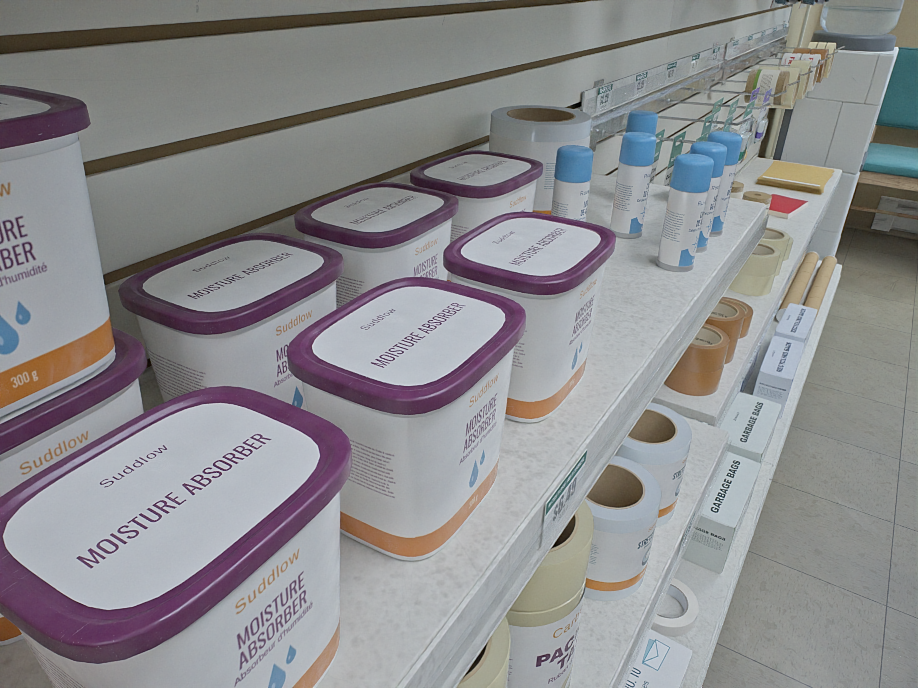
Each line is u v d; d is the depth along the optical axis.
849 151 2.663
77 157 0.283
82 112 0.276
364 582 0.361
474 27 0.770
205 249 0.453
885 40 2.516
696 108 1.714
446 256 0.451
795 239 1.917
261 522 0.239
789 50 2.818
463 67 0.774
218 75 0.503
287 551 0.250
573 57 1.046
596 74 1.107
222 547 0.228
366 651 0.325
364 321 0.371
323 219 0.512
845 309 2.834
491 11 0.791
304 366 0.327
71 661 0.215
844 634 1.454
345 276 0.511
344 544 0.383
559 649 0.547
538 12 0.887
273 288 0.405
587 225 0.511
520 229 0.503
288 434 0.283
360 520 0.371
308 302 0.422
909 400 2.247
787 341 1.909
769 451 1.674
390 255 0.497
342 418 0.336
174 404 0.297
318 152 0.614
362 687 0.309
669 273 0.728
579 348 0.498
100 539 0.230
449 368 0.331
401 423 0.319
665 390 1.226
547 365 0.461
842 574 1.597
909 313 2.815
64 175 0.276
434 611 0.346
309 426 0.287
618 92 1.196
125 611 0.206
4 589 0.210
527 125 0.752
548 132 0.753
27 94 0.298
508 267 0.441
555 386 0.480
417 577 0.364
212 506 0.245
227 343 0.381
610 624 0.791
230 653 0.239
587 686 0.723
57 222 0.279
